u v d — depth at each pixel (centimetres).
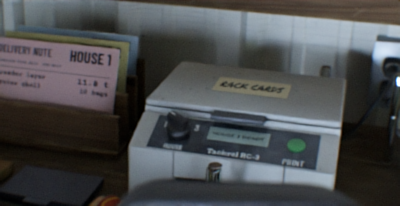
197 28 111.2
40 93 92.4
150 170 69.0
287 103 72.5
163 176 68.8
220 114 69.6
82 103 90.9
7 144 92.9
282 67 109.7
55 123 89.9
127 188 81.9
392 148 89.3
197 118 71.4
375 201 80.4
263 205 9.5
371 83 99.6
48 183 79.4
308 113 69.9
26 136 91.9
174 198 9.6
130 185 70.3
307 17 102.1
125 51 92.3
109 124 87.7
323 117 68.9
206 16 109.7
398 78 85.5
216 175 59.0
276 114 69.5
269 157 66.1
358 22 103.8
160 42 113.9
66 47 91.3
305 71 108.9
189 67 83.7
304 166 64.8
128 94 90.1
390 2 97.8
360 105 108.5
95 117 87.9
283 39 108.0
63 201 75.4
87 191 77.9
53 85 91.9
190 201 9.5
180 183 11.5
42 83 92.3
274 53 109.2
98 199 73.0
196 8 110.0
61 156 89.8
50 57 92.0
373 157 92.4
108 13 114.5
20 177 80.6
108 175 85.0
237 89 76.3
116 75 89.7
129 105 94.2
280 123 69.5
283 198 9.9
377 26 103.2
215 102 72.2
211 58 112.1
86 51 90.6
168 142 68.7
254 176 66.0
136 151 68.6
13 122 91.7
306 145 67.1
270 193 10.6
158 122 71.2
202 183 11.6
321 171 64.2
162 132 69.9
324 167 64.6
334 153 66.0
